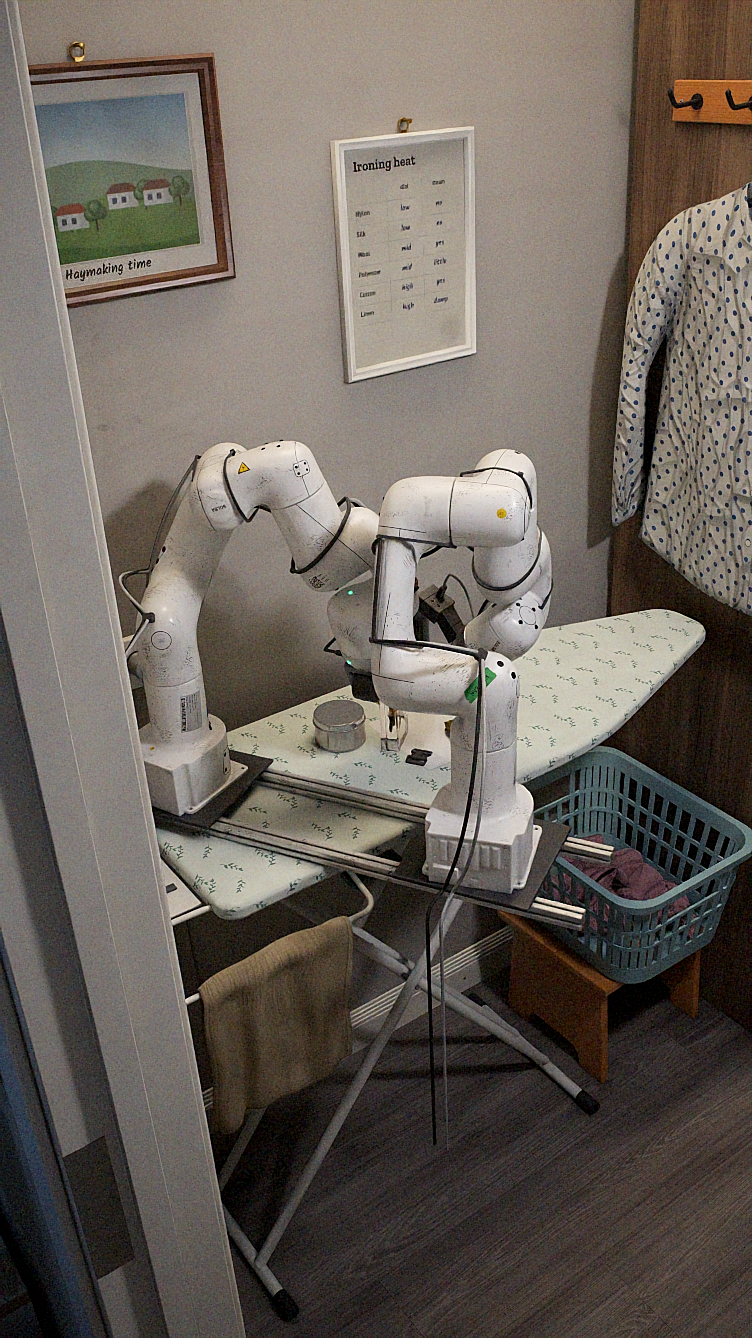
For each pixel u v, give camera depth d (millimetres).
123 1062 908
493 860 1397
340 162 1624
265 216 1605
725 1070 2300
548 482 2119
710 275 1785
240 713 1906
